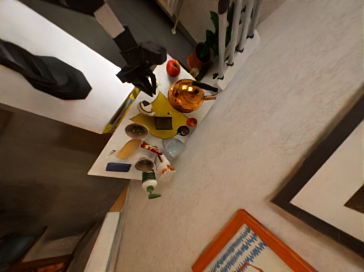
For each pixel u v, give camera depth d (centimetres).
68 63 41.5
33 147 87.8
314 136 20.3
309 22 36.9
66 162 101.9
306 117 22.9
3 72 36.2
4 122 75.8
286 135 24.1
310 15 38.4
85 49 42.0
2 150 81.0
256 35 56.5
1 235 102.8
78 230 137.2
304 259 14.4
